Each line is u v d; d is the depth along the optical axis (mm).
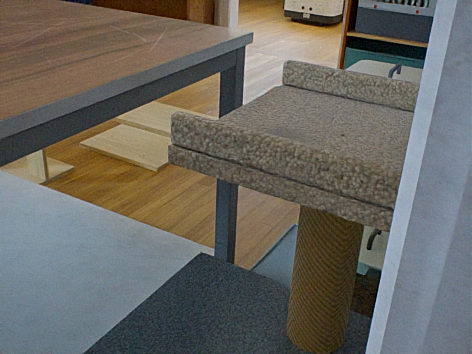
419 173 108
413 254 115
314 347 763
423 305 118
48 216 1394
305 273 722
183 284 896
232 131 560
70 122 682
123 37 948
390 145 640
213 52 927
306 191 537
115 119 2632
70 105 660
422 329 121
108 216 1407
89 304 1098
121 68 772
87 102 685
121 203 1924
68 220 1381
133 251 1271
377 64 2188
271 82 3335
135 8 3955
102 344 767
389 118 724
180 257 1257
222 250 1232
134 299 1118
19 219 1375
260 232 1792
